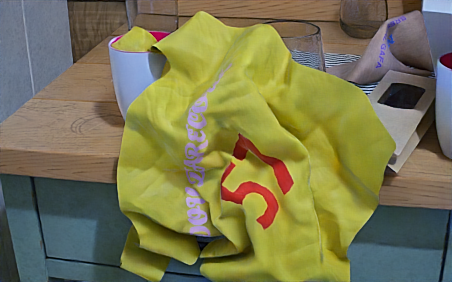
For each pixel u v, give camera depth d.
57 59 1.304
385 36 0.897
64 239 0.826
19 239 0.839
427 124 0.768
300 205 0.645
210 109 0.640
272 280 0.644
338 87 0.643
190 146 0.656
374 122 0.613
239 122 0.643
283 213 0.658
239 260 0.688
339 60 1.001
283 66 0.676
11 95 1.134
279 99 0.655
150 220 0.719
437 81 0.682
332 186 0.671
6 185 0.808
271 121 0.635
